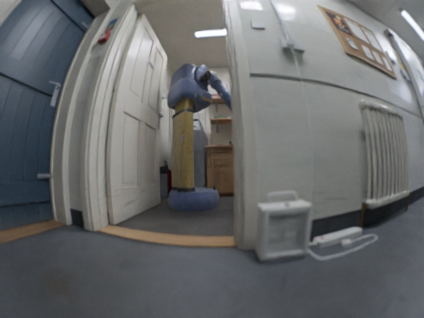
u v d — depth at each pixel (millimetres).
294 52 679
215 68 2887
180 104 1570
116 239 677
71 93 741
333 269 353
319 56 665
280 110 672
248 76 677
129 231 806
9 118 329
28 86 427
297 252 491
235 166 742
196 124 2345
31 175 550
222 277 441
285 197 652
